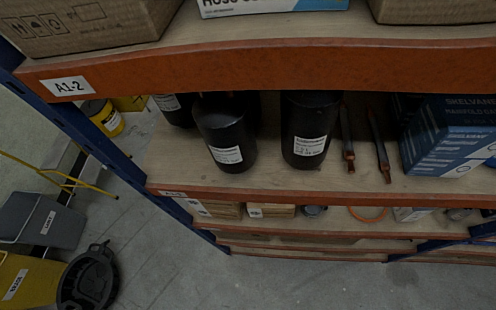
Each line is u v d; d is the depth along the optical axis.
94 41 0.234
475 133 0.337
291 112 0.359
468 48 0.173
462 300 1.239
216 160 0.480
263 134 0.596
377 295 1.323
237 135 0.398
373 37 0.193
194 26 0.239
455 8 0.177
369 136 0.553
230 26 0.228
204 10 0.234
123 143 2.251
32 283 1.372
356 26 0.204
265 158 0.559
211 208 0.769
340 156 0.536
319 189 0.502
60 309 1.358
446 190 0.456
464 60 0.183
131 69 0.237
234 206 0.722
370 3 0.212
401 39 0.187
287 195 0.504
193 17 0.251
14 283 1.273
